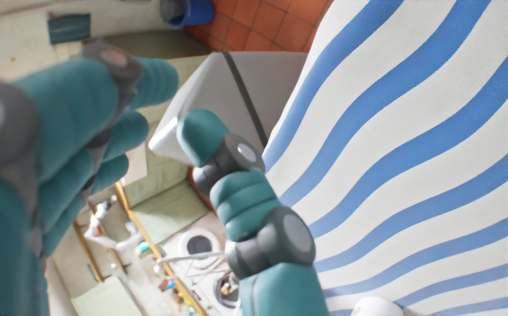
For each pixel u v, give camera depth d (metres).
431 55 0.103
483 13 0.059
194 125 0.075
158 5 1.302
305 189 0.247
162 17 1.302
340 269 0.251
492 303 0.092
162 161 2.025
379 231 0.190
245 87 0.623
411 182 0.151
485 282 0.101
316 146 0.214
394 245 0.181
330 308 0.298
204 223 2.424
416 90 0.123
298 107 0.209
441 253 0.140
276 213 0.061
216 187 0.070
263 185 0.068
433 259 0.147
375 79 0.144
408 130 0.139
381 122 0.155
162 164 2.049
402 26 0.109
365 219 0.199
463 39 0.079
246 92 0.617
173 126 0.518
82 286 1.859
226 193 0.067
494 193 0.092
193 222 2.389
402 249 0.174
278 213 0.062
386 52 0.128
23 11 0.606
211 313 1.786
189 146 0.076
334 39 0.151
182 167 2.384
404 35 0.111
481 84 0.082
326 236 0.250
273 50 1.132
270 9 1.016
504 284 0.084
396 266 0.184
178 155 0.727
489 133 0.087
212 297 1.904
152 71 0.050
